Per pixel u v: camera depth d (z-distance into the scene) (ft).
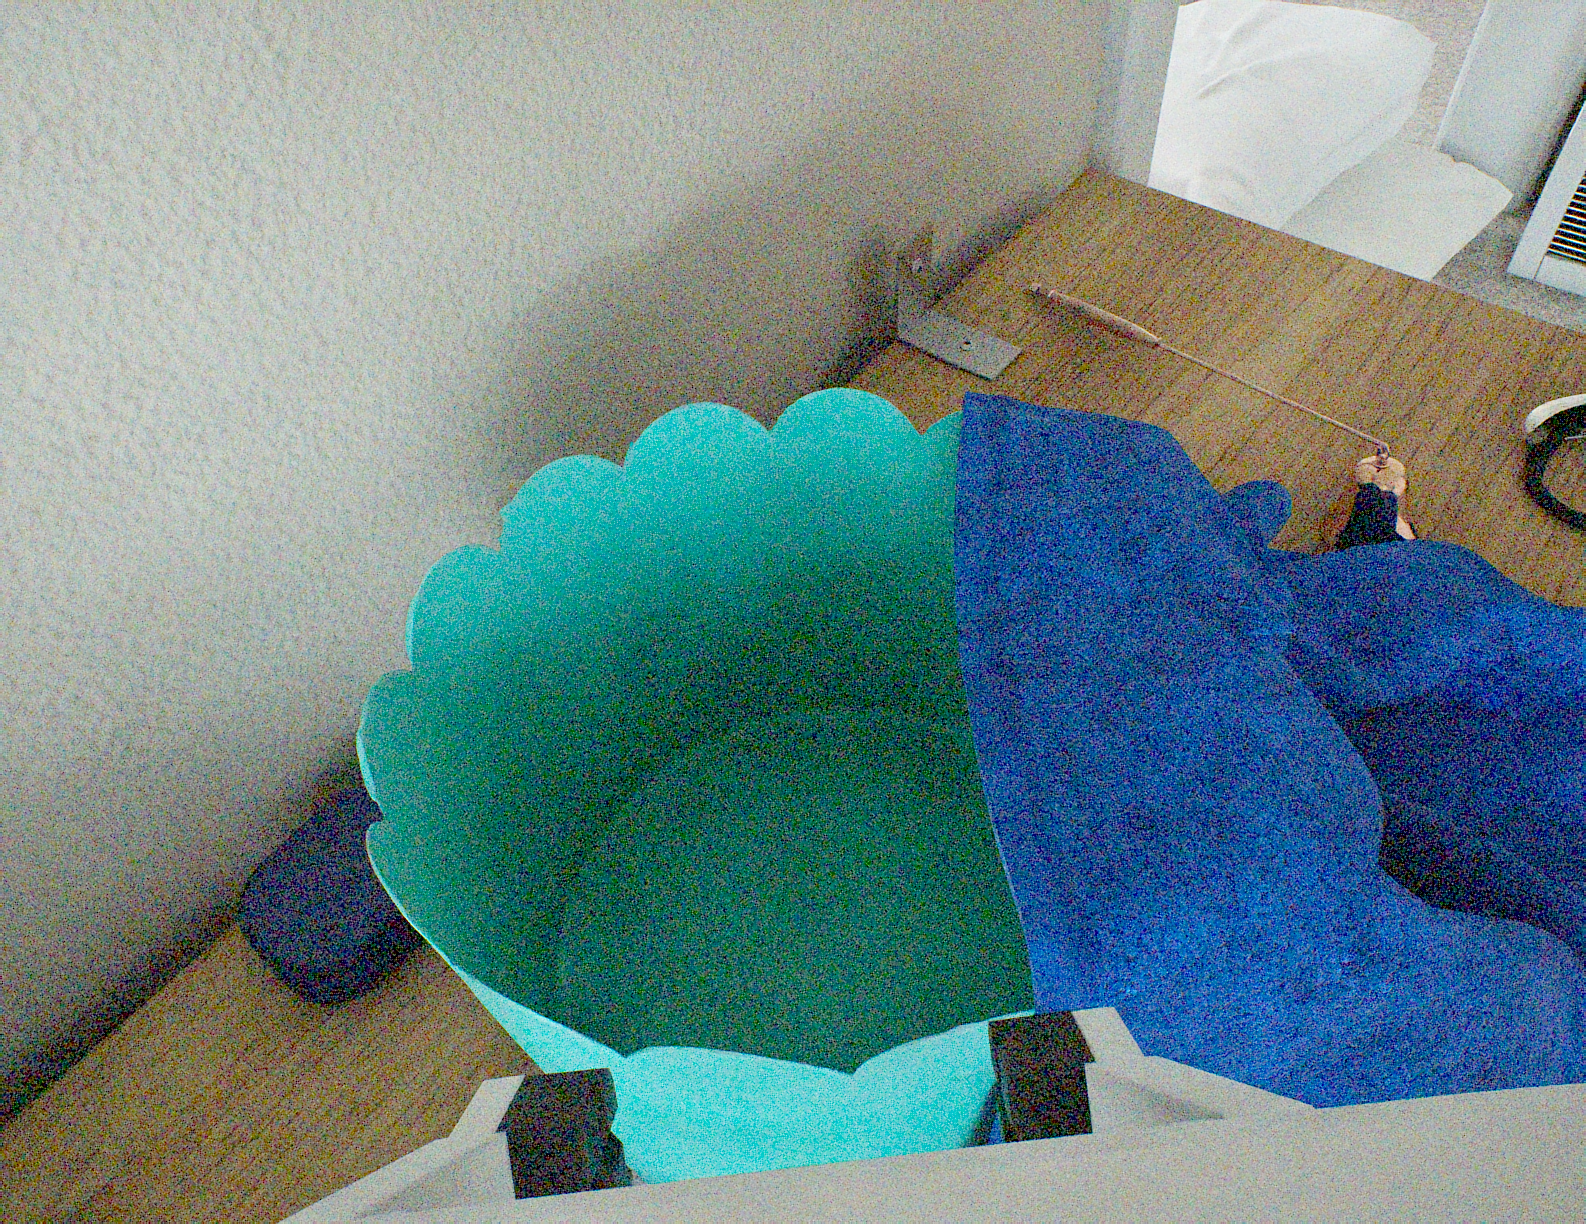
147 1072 1.187
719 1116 0.810
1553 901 1.091
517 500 1.072
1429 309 1.795
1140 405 1.700
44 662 1.050
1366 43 5.296
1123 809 0.802
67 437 0.978
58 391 0.956
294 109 1.003
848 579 1.265
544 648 1.157
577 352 1.389
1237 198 4.749
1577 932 1.083
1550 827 1.240
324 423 1.163
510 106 1.168
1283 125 4.974
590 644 1.204
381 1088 1.166
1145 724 0.846
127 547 1.062
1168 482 0.990
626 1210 0.322
